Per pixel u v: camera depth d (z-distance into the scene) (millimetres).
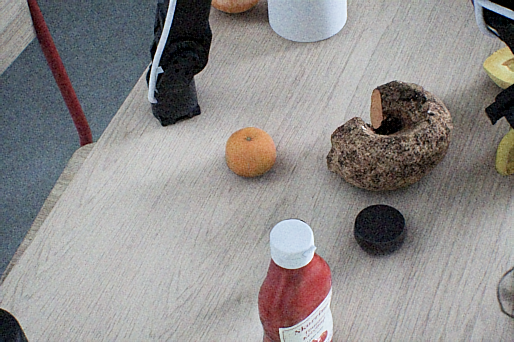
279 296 959
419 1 1469
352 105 1335
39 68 2546
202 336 1111
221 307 1135
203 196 1246
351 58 1397
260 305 977
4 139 2386
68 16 2677
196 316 1129
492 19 988
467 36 1412
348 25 1443
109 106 2439
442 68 1372
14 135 2393
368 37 1423
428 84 1353
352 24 1444
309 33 1413
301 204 1227
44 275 1180
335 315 1118
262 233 1201
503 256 1157
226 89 1371
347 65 1388
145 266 1180
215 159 1286
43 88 2496
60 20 2668
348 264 1163
